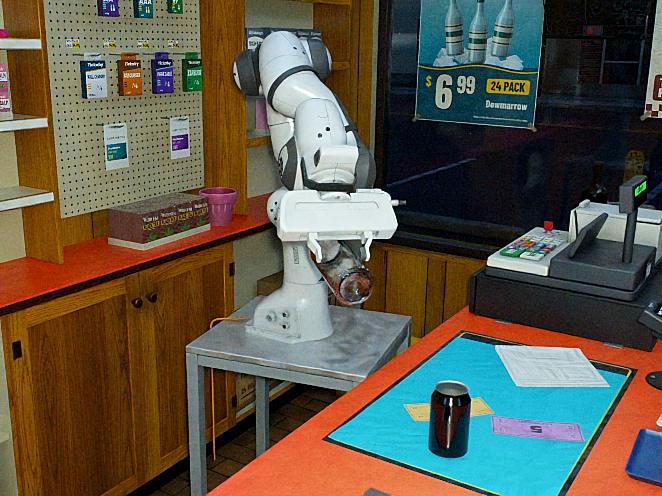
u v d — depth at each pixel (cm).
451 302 357.0
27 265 233.6
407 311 370.8
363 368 171.9
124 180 271.5
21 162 233.4
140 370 250.2
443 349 170.2
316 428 135.3
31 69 221.7
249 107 326.6
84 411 233.0
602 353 170.3
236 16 284.2
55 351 219.9
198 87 281.9
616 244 193.2
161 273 251.6
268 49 155.9
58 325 219.4
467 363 163.1
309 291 185.2
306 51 166.9
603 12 296.0
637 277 173.3
